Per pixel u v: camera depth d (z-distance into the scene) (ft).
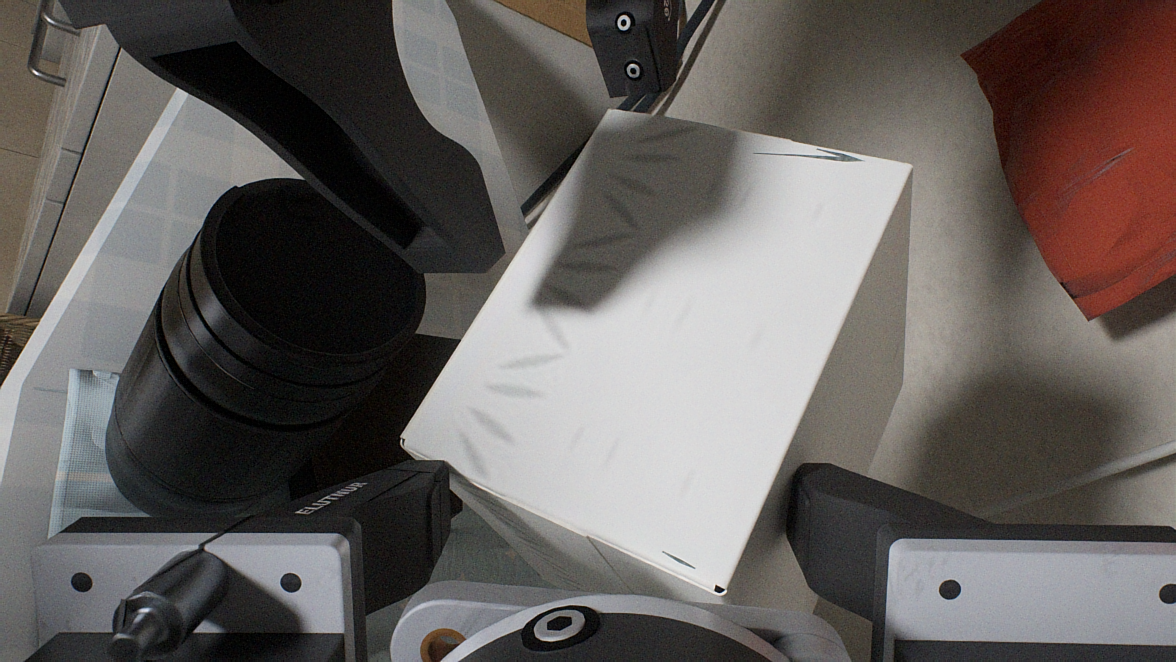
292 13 0.420
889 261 0.700
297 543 0.396
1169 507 1.490
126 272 1.382
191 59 0.460
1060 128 1.480
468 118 2.052
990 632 0.394
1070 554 0.386
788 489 0.617
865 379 0.759
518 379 0.665
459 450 0.647
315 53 0.435
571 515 0.596
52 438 1.212
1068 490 1.623
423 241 0.583
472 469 0.636
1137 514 1.526
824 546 0.566
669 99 2.854
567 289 0.698
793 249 0.660
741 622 0.337
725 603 0.562
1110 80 1.447
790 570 0.709
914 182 2.026
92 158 2.866
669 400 0.621
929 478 1.849
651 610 0.305
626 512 0.586
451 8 2.524
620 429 0.619
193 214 1.500
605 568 0.660
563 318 0.684
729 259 0.671
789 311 0.633
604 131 0.781
